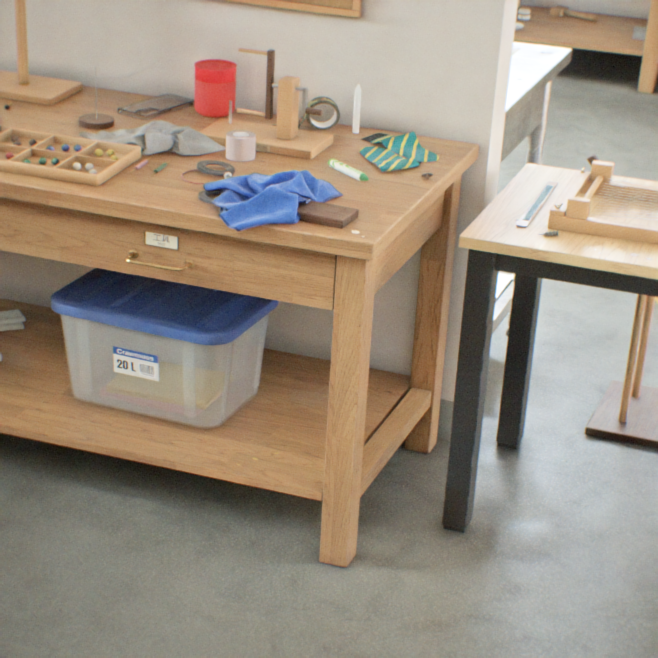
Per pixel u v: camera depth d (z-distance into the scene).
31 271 3.956
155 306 3.404
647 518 3.490
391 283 3.641
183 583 3.190
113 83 3.663
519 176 3.423
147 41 3.591
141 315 3.364
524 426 3.758
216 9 3.504
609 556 3.347
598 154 5.727
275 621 3.087
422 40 3.379
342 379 3.079
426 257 3.496
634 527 3.454
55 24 3.650
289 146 3.297
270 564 3.263
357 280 2.978
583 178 3.303
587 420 3.889
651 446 3.777
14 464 3.584
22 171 3.125
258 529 3.380
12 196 3.099
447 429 3.752
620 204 3.292
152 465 3.604
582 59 6.865
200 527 3.378
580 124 6.038
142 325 3.329
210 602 3.135
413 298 3.638
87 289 3.473
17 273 3.972
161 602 3.129
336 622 3.093
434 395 3.637
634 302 4.548
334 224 2.945
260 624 3.077
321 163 3.269
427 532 3.398
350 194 3.111
